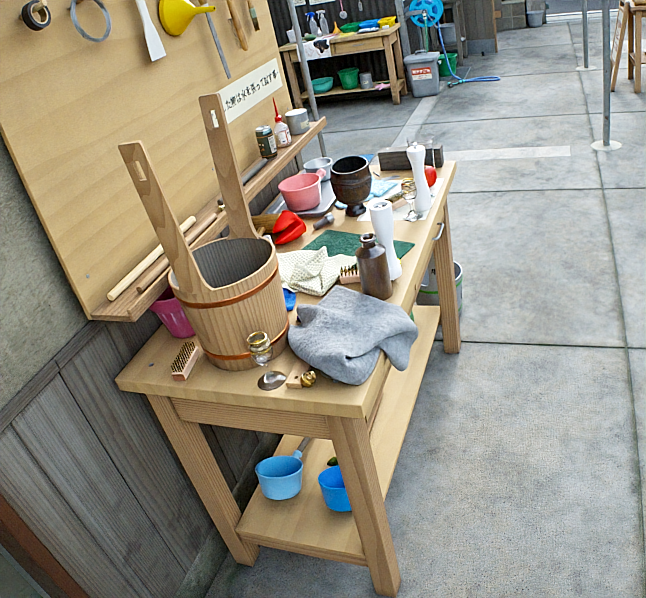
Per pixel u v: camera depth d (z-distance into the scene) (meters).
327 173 1.991
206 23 1.514
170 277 1.158
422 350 2.069
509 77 5.781
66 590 1.117
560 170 3.584
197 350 1.274
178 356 1.234
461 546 1.592
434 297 2.413
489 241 3.013
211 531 1.662
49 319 1.109
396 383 1.952
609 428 1.817
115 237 1.229
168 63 1.372
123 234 1.253
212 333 1.145
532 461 1.786
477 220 3.238
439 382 2.198
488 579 1.485
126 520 1.318
